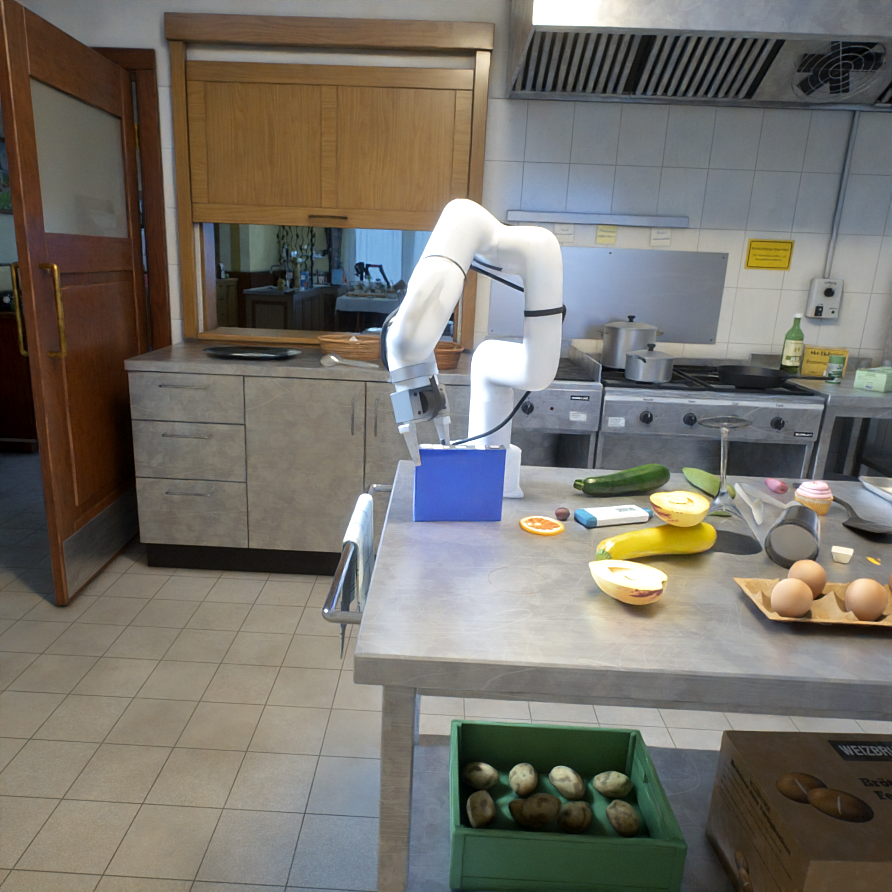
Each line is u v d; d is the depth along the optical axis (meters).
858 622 0.825
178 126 2.941
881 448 3.251
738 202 2.989
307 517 2.775
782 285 3.073
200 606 2.603
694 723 2.049
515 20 2.572
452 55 2.883
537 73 2.790
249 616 2.546
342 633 1.139
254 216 3.036
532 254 1.091
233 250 10.659
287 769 1.801
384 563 0.972
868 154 2.922
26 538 3.138
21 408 4.311
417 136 2.934
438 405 1.093
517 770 1.418
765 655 0.779
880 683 0.738
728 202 2.991
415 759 1.519
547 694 0.757
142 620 2.489
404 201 3.004
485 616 0.839
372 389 2.628
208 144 2.970
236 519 2.787
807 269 3.052
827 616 0.861
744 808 1.205
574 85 2.839
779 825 1.095
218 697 2.078
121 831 1.589
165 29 2.827
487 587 0.913
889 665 0.769
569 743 1.455
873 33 1.970
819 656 0.781
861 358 3.117
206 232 3.146
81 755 1.820
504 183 3.001
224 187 3.014
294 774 1.784
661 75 2.768
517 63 2.404
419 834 1.322
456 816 1.205
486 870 1.191
